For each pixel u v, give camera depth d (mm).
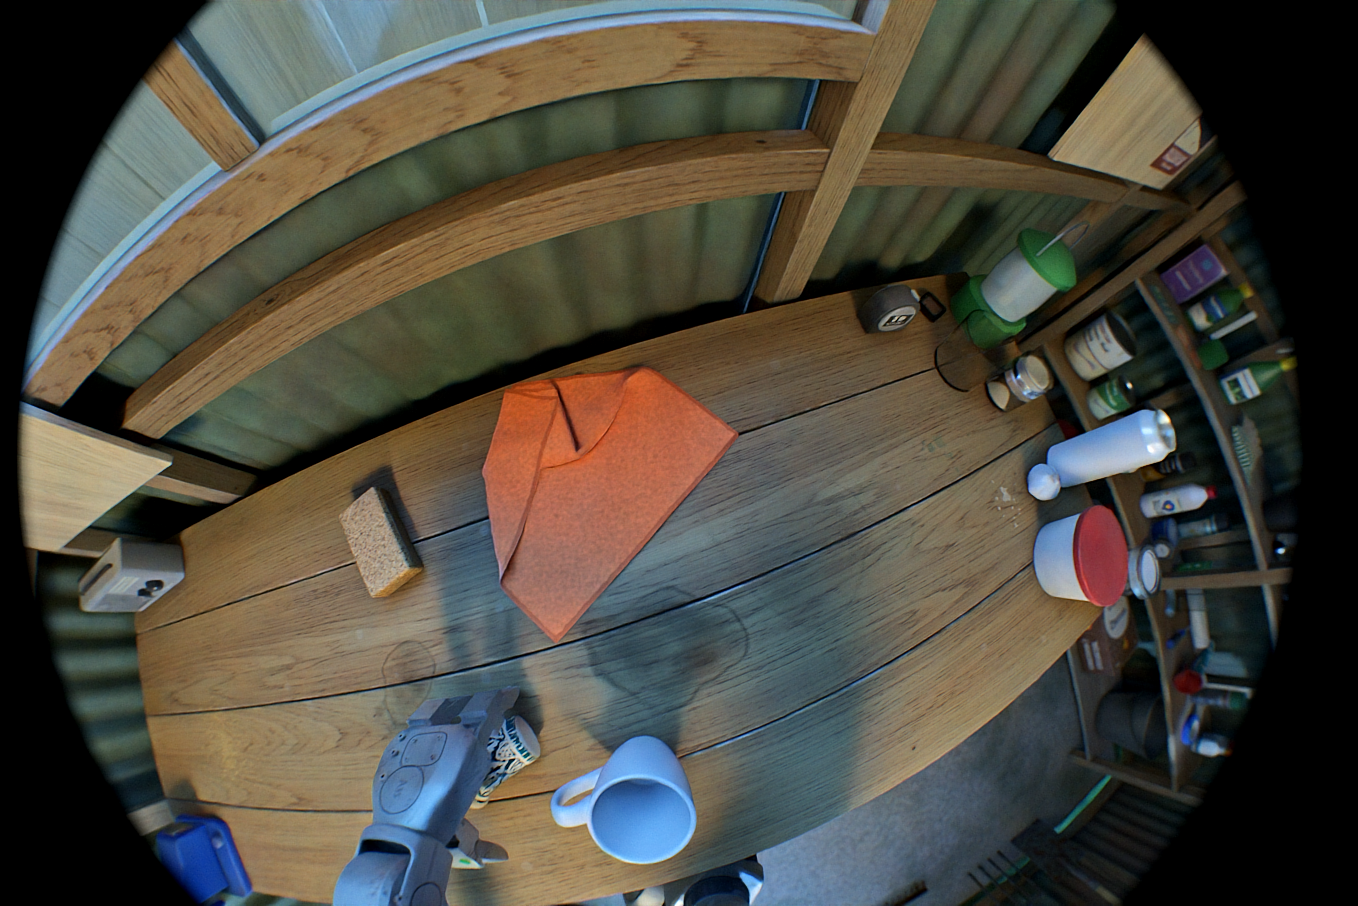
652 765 237
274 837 236
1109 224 538
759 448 399
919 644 338
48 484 129
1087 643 904
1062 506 377
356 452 395
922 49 195
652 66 160
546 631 342
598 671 333
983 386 428
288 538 361
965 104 243
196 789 235
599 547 367
